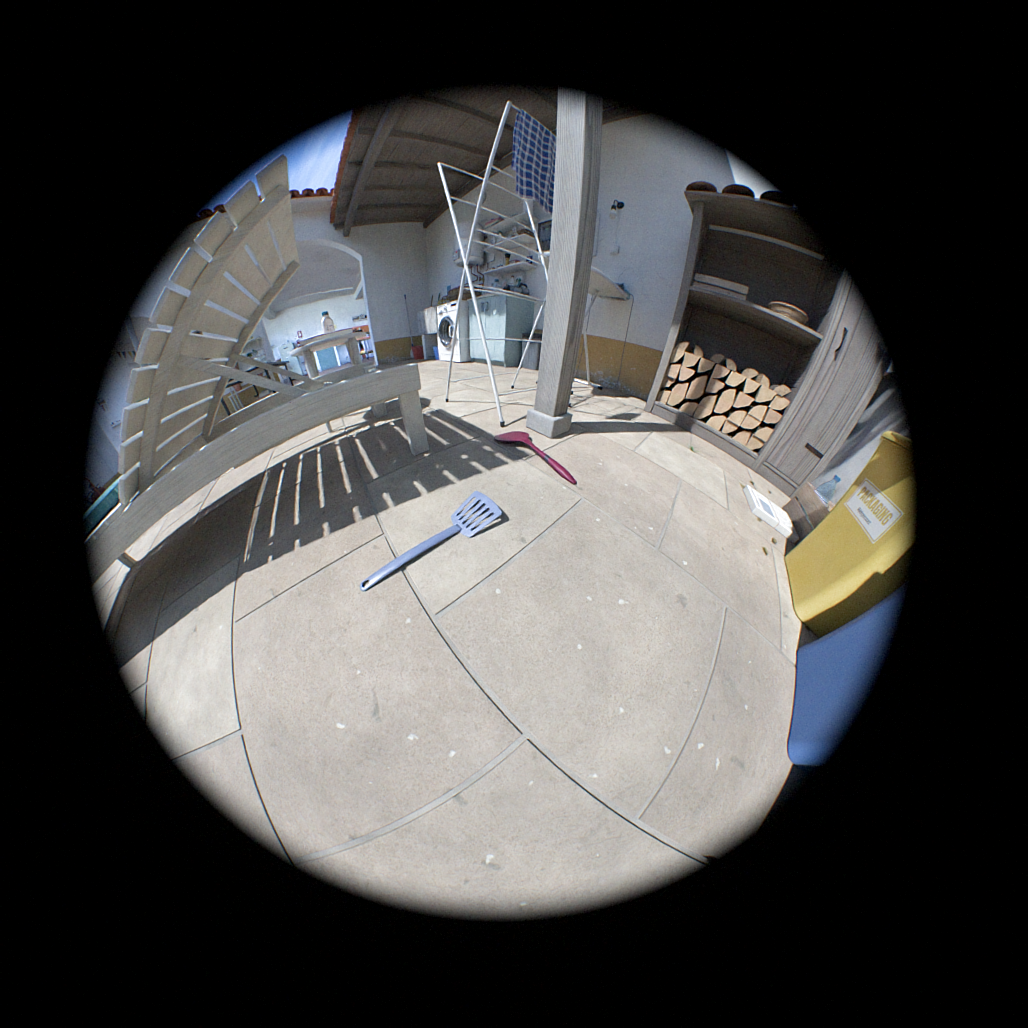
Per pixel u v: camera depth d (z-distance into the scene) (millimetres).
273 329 3686
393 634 264
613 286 875
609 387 1715
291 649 206
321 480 538
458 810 93
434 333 2658
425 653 250
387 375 409
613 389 1664
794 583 239
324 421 381
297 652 206
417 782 115
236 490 493
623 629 274
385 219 1387
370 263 1871
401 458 622
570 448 696
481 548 393
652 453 728
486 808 97
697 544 394
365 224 1298
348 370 695
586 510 475
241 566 287
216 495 465
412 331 3211
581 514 465
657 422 1067
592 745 154
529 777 129
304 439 788
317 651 218
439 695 208
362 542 386
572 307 439
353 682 199
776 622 205
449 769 135
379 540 393
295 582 296
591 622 288
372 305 2414
